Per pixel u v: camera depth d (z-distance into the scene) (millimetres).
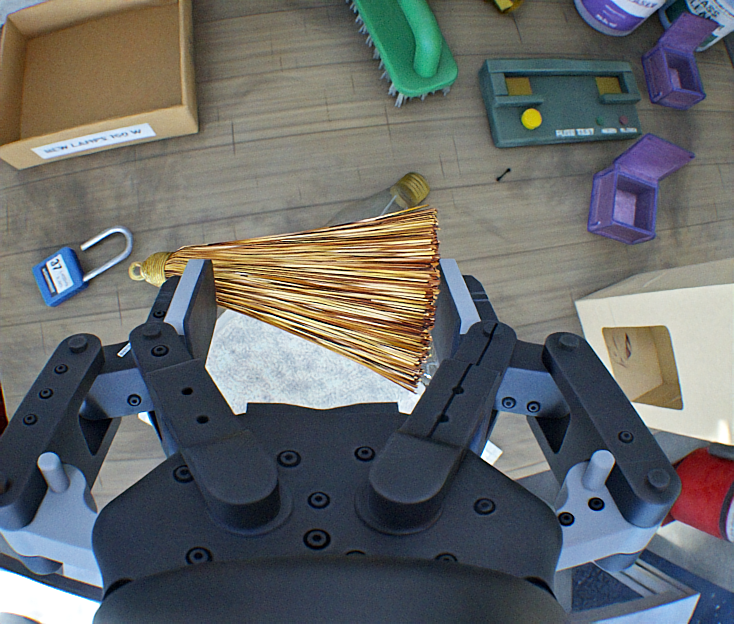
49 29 485
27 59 488
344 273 170
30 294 471
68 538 85
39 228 478
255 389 450
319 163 512
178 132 491
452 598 52
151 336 130
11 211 476
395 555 82
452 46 539
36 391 110
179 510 88
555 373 127
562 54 553
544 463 503
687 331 357
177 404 104
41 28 477
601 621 613
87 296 477
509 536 85
